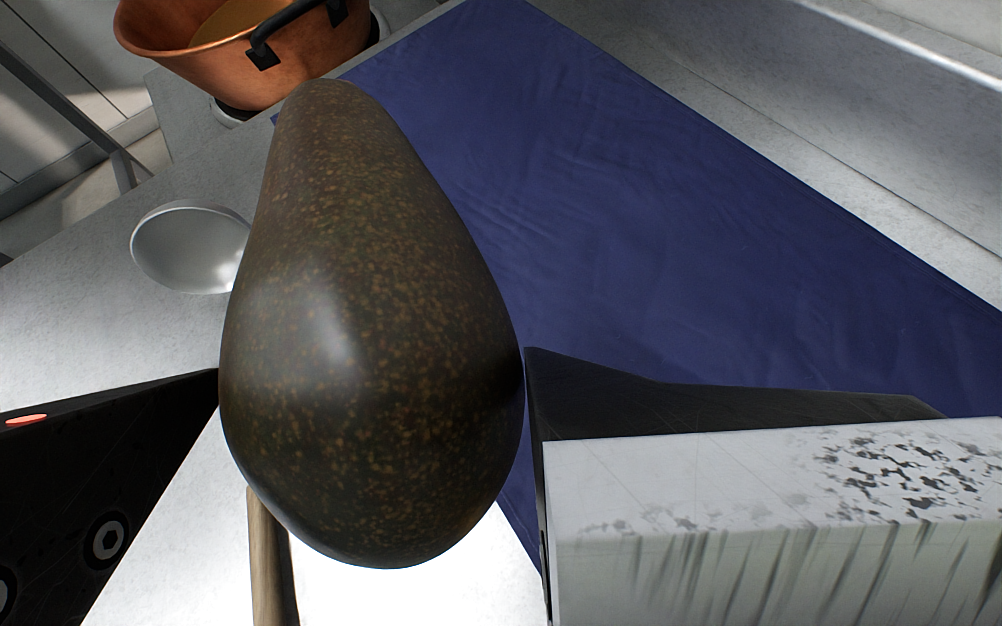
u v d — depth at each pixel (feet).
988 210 0.920
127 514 0.263
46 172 6.858
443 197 0.352
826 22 0.977
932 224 1.015
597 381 0.215
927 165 0.968
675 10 1.294
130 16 2.364
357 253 0.287
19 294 1.584
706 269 1.079
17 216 6.944
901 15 0.924
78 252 1.618
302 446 0.269
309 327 0.271
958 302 0.929
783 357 0.952
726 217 1.129
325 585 0.948
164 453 0.293
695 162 1.223
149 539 1.076
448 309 0.291
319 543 0.295
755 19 1.108
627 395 0.186
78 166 7.008
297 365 0.269
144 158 6.914
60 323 1.474
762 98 1.216
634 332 1.045
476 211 1.306
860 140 1.058
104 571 0.246
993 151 0.858
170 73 3.008
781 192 1.127
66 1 5.807
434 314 0.284
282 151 0.345
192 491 1.108
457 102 1.535
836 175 1.119
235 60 2.073
